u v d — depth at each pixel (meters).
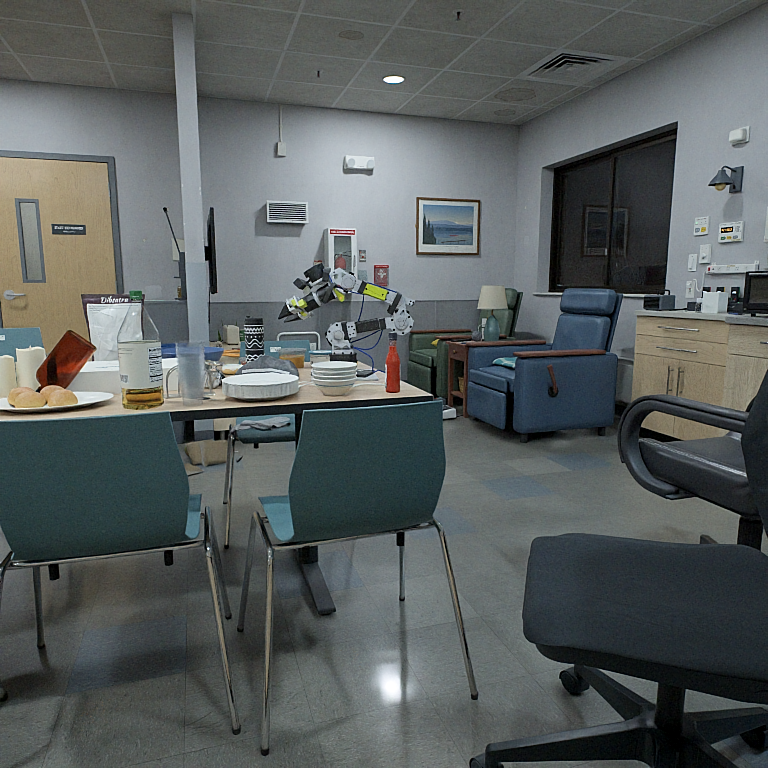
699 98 3.900
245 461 3.611
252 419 2.733
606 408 4.135
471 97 5.145
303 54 4.183
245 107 5.212
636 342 4.044
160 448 1.272
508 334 5.492
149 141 5.025
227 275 5.387
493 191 6.047
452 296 6.091
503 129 5.976
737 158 3.653
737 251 3.686
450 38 3.916
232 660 1.691
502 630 1.836
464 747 1.371
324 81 4.735
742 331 3.119
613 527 2.616
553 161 5.490
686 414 1.775
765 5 3.428
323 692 1.557
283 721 1.454
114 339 2.149
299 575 2.187
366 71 4.516
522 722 1.449
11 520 1.239
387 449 1.350
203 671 1.643
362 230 5.699
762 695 0.912
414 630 1.837
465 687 1.576
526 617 1.053
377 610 1.950
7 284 4.867
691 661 0.922
